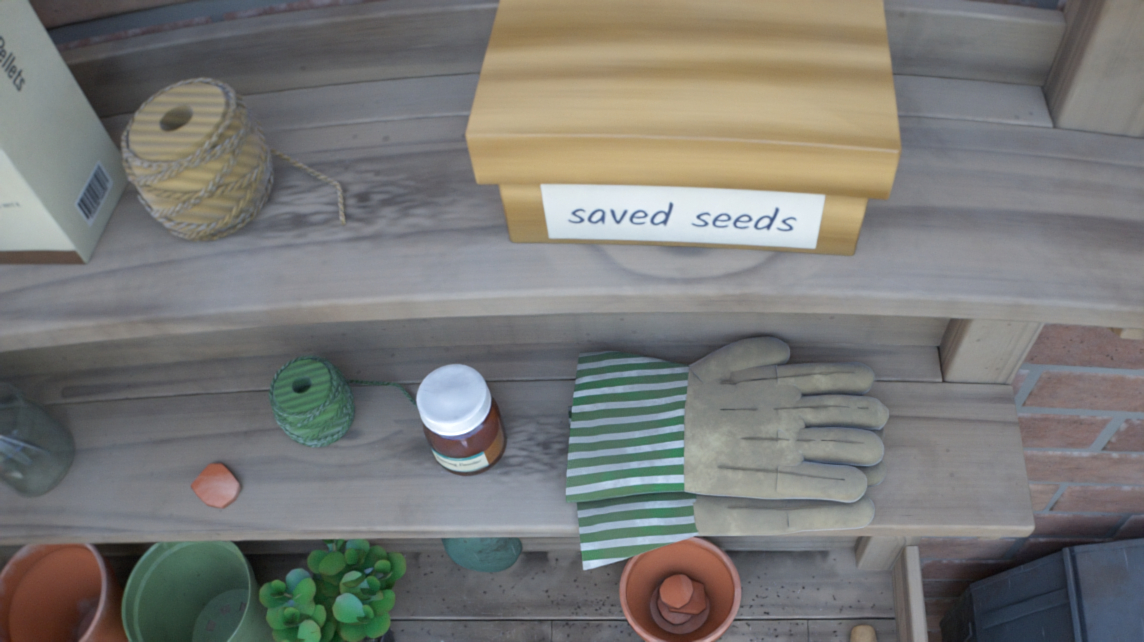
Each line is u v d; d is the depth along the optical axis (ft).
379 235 1.406
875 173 1.192
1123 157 1.484
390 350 2.331
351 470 2.214
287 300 1.365
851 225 1.325
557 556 3.535
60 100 1.228
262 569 3.513
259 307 1.366
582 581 3.503
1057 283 1.383
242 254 1.398
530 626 3.445
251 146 1.326
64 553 3.159
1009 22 1.408
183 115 1.286
